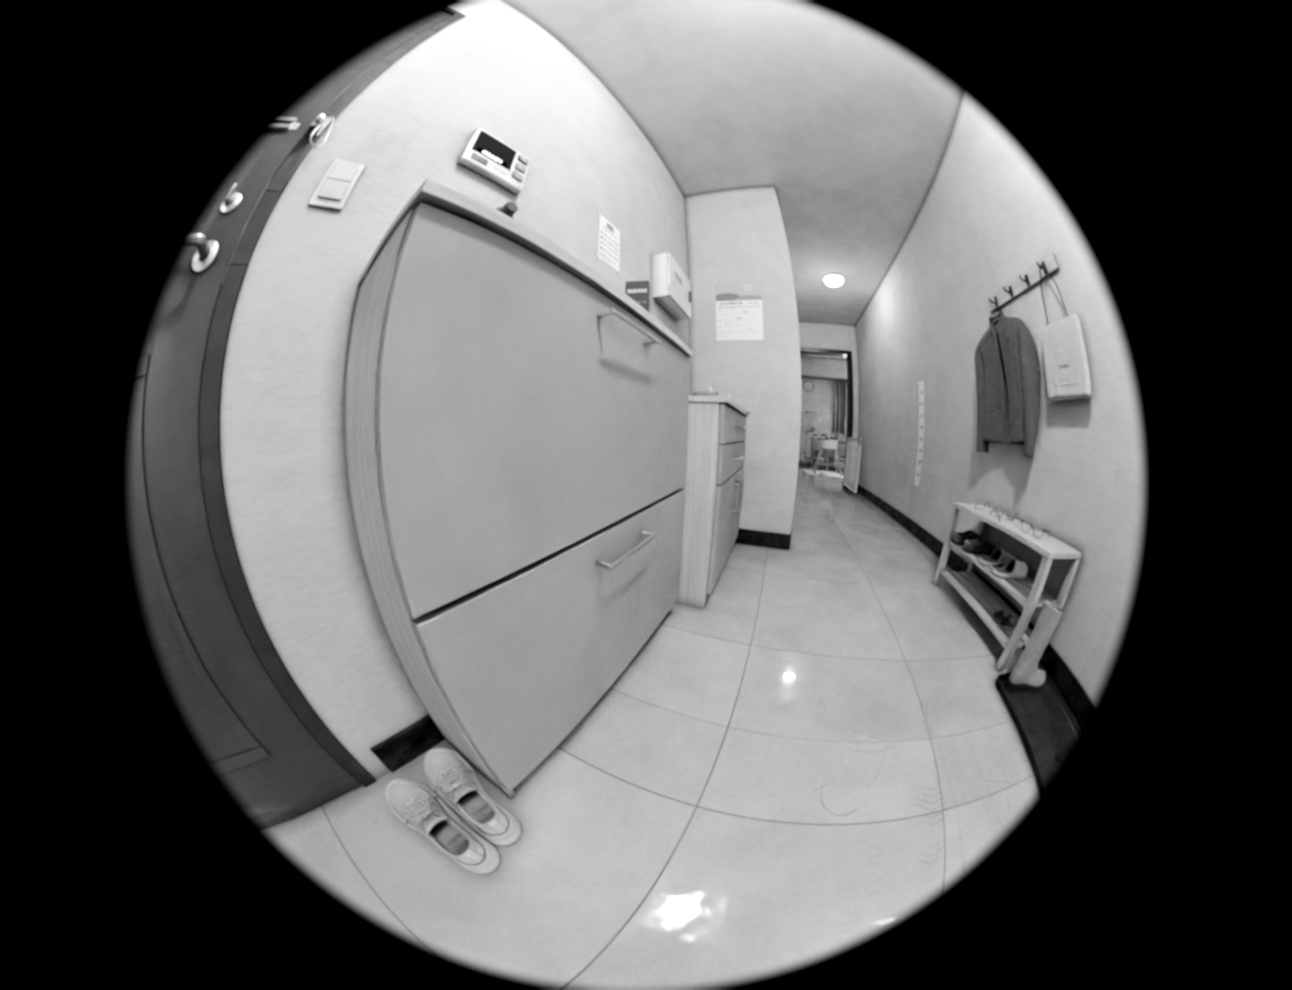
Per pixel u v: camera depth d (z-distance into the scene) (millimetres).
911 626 745
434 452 245
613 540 584
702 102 587
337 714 222
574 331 410
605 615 580
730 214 1422
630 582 674
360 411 225
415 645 248
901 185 651
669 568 928
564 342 395
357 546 333
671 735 533
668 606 971
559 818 296
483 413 293
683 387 888
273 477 194
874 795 222
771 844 206
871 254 1597
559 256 332
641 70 383
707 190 1407
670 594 974
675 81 451
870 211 1073
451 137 235
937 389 1341
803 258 2073
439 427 247
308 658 210
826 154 729
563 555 446
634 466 637
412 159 204
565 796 352
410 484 224
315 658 222
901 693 474
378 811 151
